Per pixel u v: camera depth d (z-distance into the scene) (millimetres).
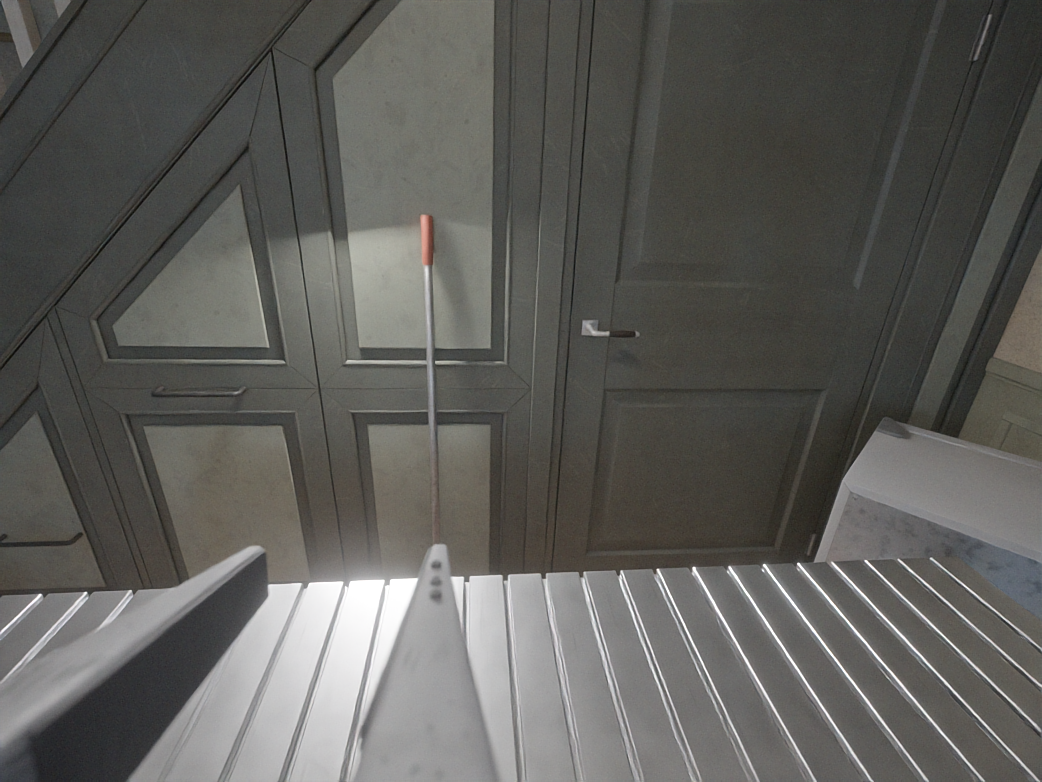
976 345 1502
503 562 1693
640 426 1525
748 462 1610
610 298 1351
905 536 990
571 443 1526
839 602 719
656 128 1195
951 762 520
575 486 1591
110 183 1150
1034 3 1139
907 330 1448
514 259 1290
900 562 806
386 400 1421
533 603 699
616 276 1330
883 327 1451
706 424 1540
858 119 1222
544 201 1229
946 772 511
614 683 594
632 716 554
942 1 1135
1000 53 1175
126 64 1062
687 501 1655
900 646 653
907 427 1295
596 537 1696
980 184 1305
